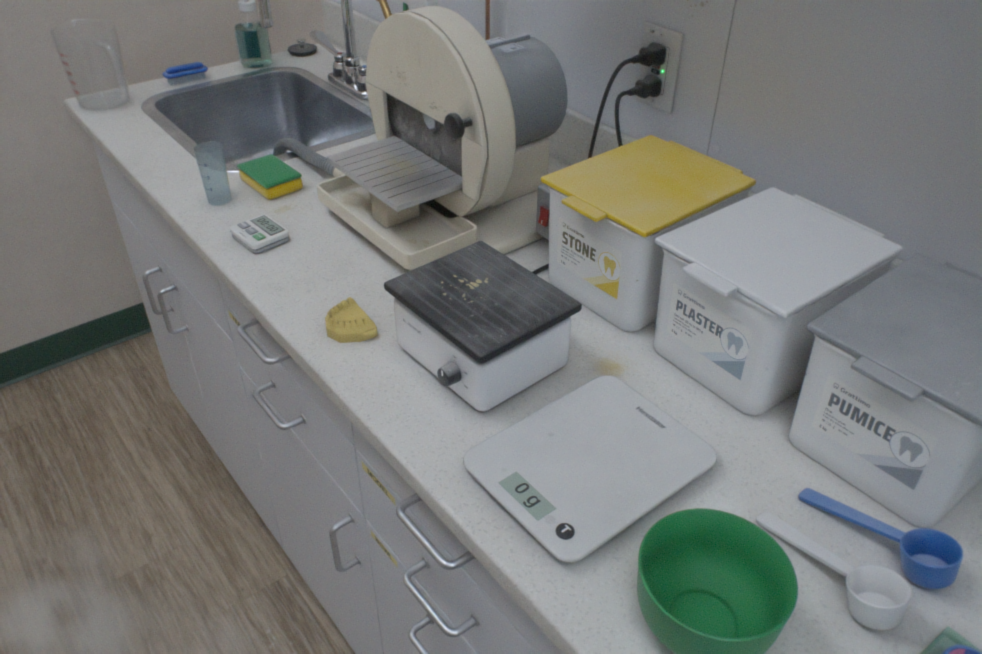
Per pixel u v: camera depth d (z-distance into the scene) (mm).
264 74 1738
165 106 1632
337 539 1295
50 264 2192
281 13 2092
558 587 715
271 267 1127
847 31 914
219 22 2162
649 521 775
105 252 2272
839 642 674
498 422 882
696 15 1068
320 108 1706
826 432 806
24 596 1726
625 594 710
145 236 1616
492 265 955
